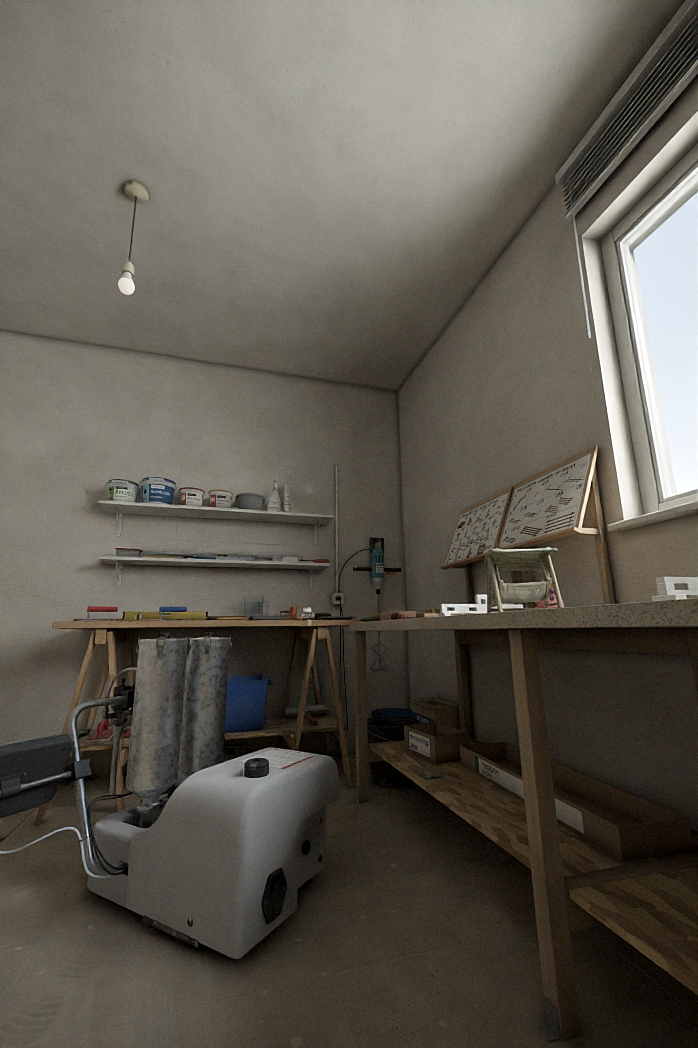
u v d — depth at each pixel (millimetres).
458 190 1914
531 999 946
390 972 1020
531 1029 878
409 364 3141
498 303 2238
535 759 961
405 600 3121
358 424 3326
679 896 898
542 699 997
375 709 2895
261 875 1111
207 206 1973
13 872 1478
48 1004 954
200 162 1792
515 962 1049
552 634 1678
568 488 1613
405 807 1952
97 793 2184
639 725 1387
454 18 1390
